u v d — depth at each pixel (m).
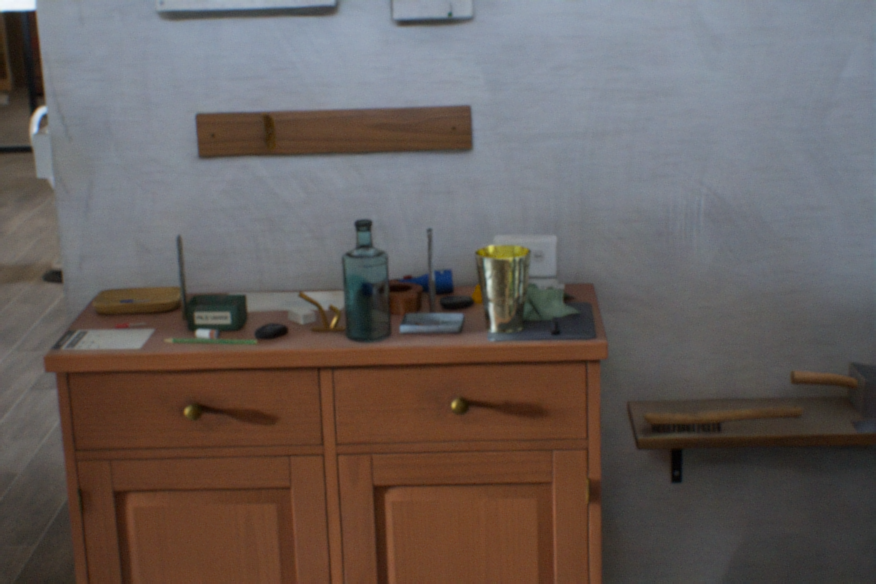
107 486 2.603
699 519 2.952
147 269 2.853
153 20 2.732
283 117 2.751
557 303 2.684
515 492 2.590
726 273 2.824
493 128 2.767
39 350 5.398
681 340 2.862
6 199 7.813
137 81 2.757
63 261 2.857
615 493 2.947
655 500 2.947
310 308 2.725
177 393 2.555
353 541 2.617
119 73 2.755
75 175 2.811
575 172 2.782
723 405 2.854
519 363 2.525
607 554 2.981
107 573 2.645
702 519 2.952
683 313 2.848
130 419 2.570
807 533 2.953
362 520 2.606
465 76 2.744
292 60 2.743
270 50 2.738
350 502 2.598
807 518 2.946
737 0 2.698
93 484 2.602
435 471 2.579
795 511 2.944
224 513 2.612
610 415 2.905
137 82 2.757
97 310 2.732
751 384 2.881
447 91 2.752
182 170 2.802
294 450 2.576
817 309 2.837
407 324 2.617
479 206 2.806
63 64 2.757
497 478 2.580
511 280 2.509
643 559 2.977
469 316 2.653
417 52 2.734
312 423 2.562
